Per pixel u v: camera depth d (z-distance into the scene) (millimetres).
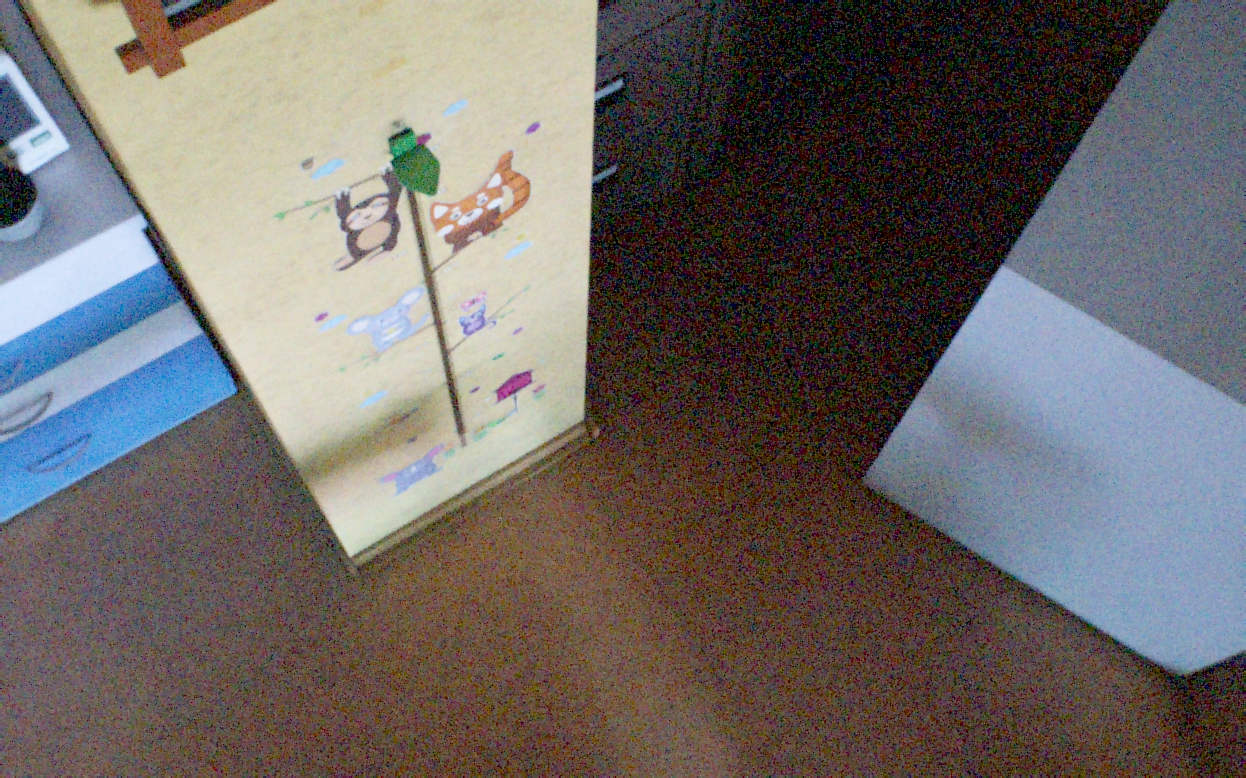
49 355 2319
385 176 1646
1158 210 1978
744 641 2792
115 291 2270
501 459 2792
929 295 3034
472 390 2382
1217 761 2747
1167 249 1960
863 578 2839
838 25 2842
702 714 2746
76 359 2376
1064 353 2039
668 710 2746
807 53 2871
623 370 2961
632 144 2776
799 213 3086
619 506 2870
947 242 3075
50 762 2682
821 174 3117
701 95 2766
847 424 2939
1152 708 2775
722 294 3021
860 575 2840
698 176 3097
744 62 2750
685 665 2774
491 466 2794
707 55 2639
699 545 2850
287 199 1572
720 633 2796
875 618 2814
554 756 2713
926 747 2739
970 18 3210
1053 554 2632
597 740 2725
